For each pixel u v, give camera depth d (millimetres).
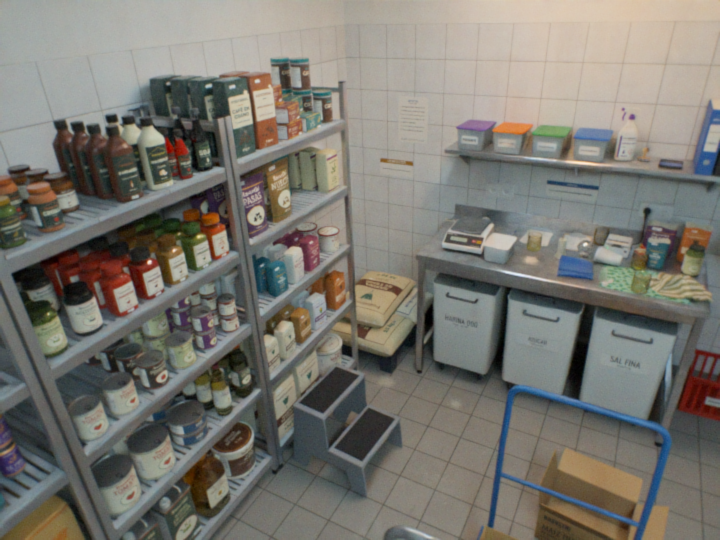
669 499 2558
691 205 2869
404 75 3329
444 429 3018
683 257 2826
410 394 3292
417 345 3366
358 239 4089
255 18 2643
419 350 3376
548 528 2331
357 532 2456
